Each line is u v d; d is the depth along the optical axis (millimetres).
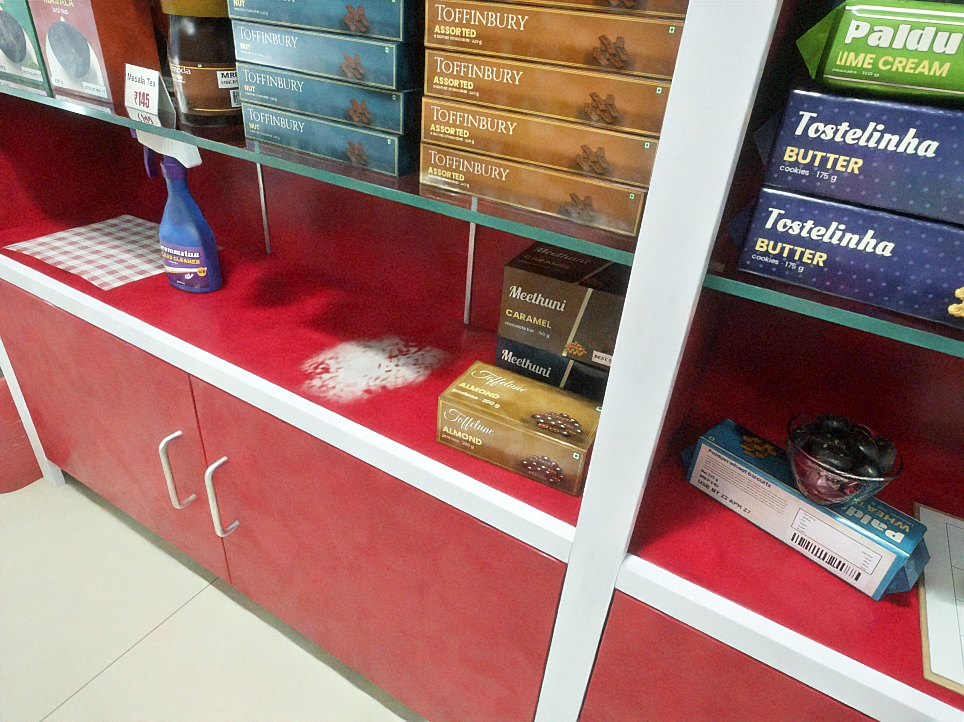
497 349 718
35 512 1211
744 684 524
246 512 871
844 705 482
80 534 1174
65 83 762
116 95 732
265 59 585
